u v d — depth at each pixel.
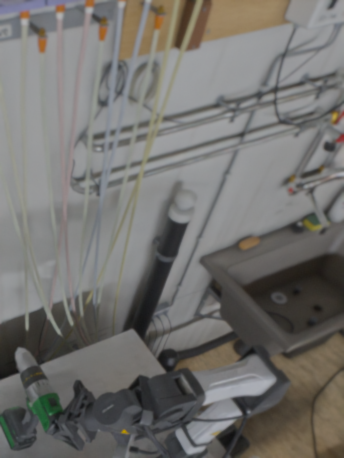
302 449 2.278
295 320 1.878
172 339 2.314
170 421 0.722
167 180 1.327
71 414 0.775
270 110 1.282
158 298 1.670
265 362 0.757
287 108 1.307
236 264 1.742
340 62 1.252
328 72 1.262
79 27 0.867
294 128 1.286
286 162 1.517
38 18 0.819
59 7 0.730
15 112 0.949
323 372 2.541
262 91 1.194
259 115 1.279
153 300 1.673
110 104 0.915
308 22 0.961
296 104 1.310
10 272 1.348
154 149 1.206
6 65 0.864
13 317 1.540
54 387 1.281
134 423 0.708
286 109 1.308
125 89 0.918
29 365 0.910
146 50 0.927
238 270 1.773
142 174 1.119
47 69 0.906
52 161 1.091
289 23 1.028
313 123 1.304
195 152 1.285
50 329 1.709
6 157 1.026
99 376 1.303
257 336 1.712
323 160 1.606
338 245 1.933
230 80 1.132
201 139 1.254
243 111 1.137
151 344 2.247
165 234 1.424
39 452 1.170
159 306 1.928
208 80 1.102
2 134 0.976
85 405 0.787
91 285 1.593
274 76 1.186
